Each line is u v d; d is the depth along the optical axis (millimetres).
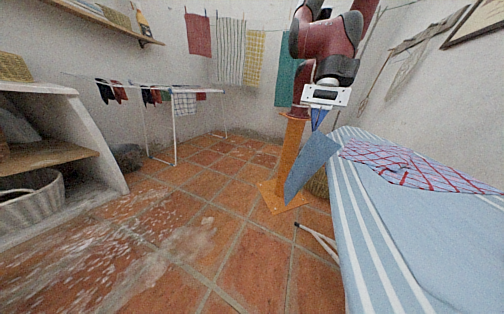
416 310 185
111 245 982
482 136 568
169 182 1489
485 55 677
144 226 1079
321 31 403
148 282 833
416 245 248
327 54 394
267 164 1996
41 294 837
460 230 292
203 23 1739
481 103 609
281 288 839
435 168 500
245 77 2077
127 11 1546
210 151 2180
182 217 1148
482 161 546
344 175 405
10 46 1170
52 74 1280
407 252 235
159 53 1815
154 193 1348
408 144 828
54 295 828
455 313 193
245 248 984
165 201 1275
